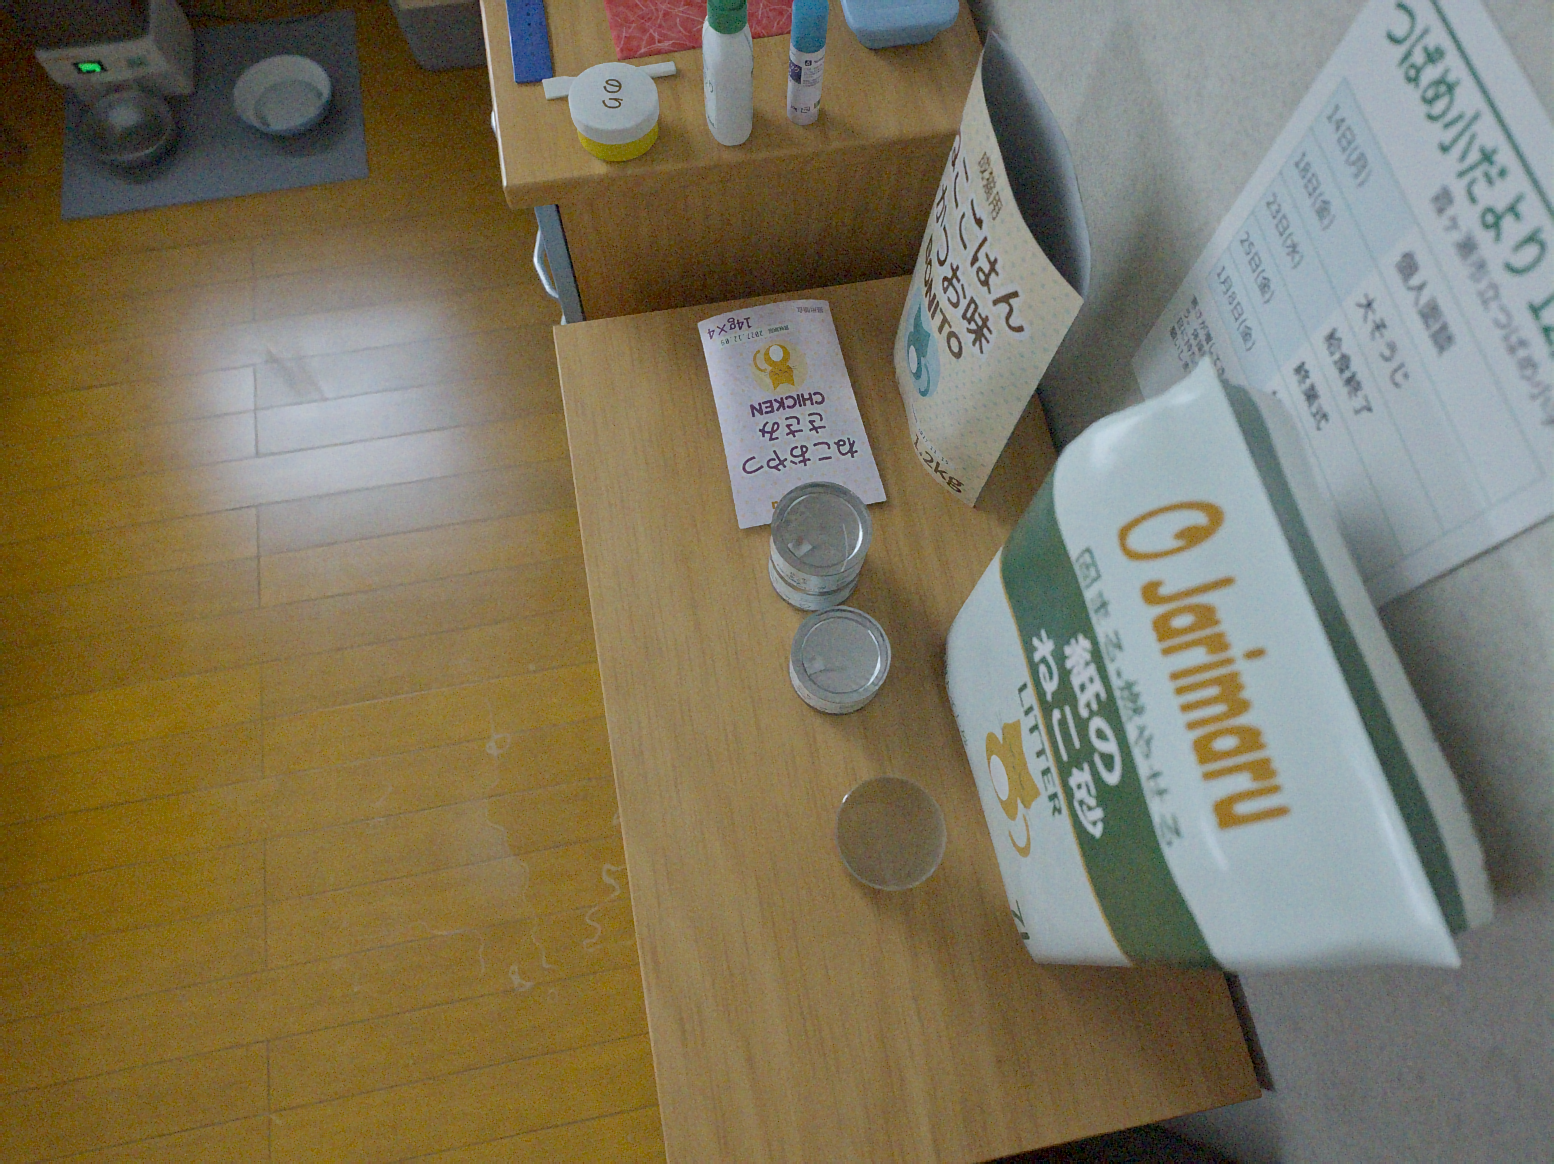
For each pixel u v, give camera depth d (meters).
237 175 1.586
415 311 1.513
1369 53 0.403
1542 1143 0.412
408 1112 1.145
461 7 1.566
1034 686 0.515
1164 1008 0.632
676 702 0.689
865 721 0.689
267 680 1.312
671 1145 0.597
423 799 1.266
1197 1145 0.747
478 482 1.419
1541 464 0.356
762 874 0.652
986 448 0.672
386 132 1.629
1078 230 0.536
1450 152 0.372
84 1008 1.171
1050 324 0.538
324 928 1.209
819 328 0.775
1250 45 0.477
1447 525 0.404
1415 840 0.348
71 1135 1.126
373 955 1.201
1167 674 0.387
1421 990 0.470
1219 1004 0.634
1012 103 0.586
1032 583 0.492
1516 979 0.411
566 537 1.395
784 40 0.769
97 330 1.484
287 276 1.528
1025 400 0.603
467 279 1.536
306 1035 1.169
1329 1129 0.567
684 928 0.639
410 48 1.692
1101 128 0.633
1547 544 0.362
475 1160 1.130
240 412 1.445
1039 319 0.543
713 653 0.702
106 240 1.539
